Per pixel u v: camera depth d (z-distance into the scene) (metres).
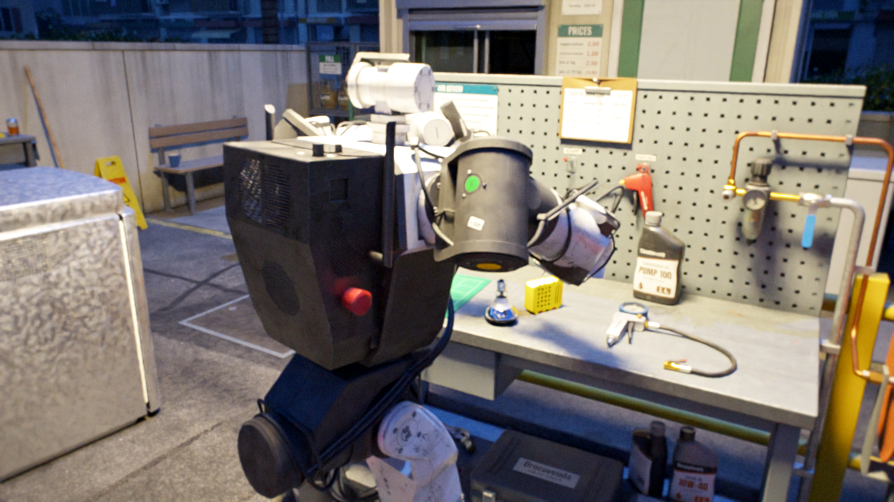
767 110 1.545
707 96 1.601
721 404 1.255
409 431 0.995
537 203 0.803
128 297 2.505
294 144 0.877
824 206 1.482
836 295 1.691
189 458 2.442
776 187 1.578
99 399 2.494
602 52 4.152
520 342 1.452
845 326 1.681
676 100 1.639
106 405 2.521
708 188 1.655
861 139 1.437
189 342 3.398
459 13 4.483
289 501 2.221
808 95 1.497
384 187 0.790
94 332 2.428
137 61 5.651
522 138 1.868
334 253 0.798
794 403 1.214
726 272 1.687
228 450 2.492
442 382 1.595
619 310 1.582
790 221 1.582
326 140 0.948
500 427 2.130
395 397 0.971
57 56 5.056
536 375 2.186
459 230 0.768
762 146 1.570
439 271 0.916
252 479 0.920
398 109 0.917
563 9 4.199
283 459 0.870
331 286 0.806
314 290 0.803
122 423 2.588
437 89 1.959
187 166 5.854
